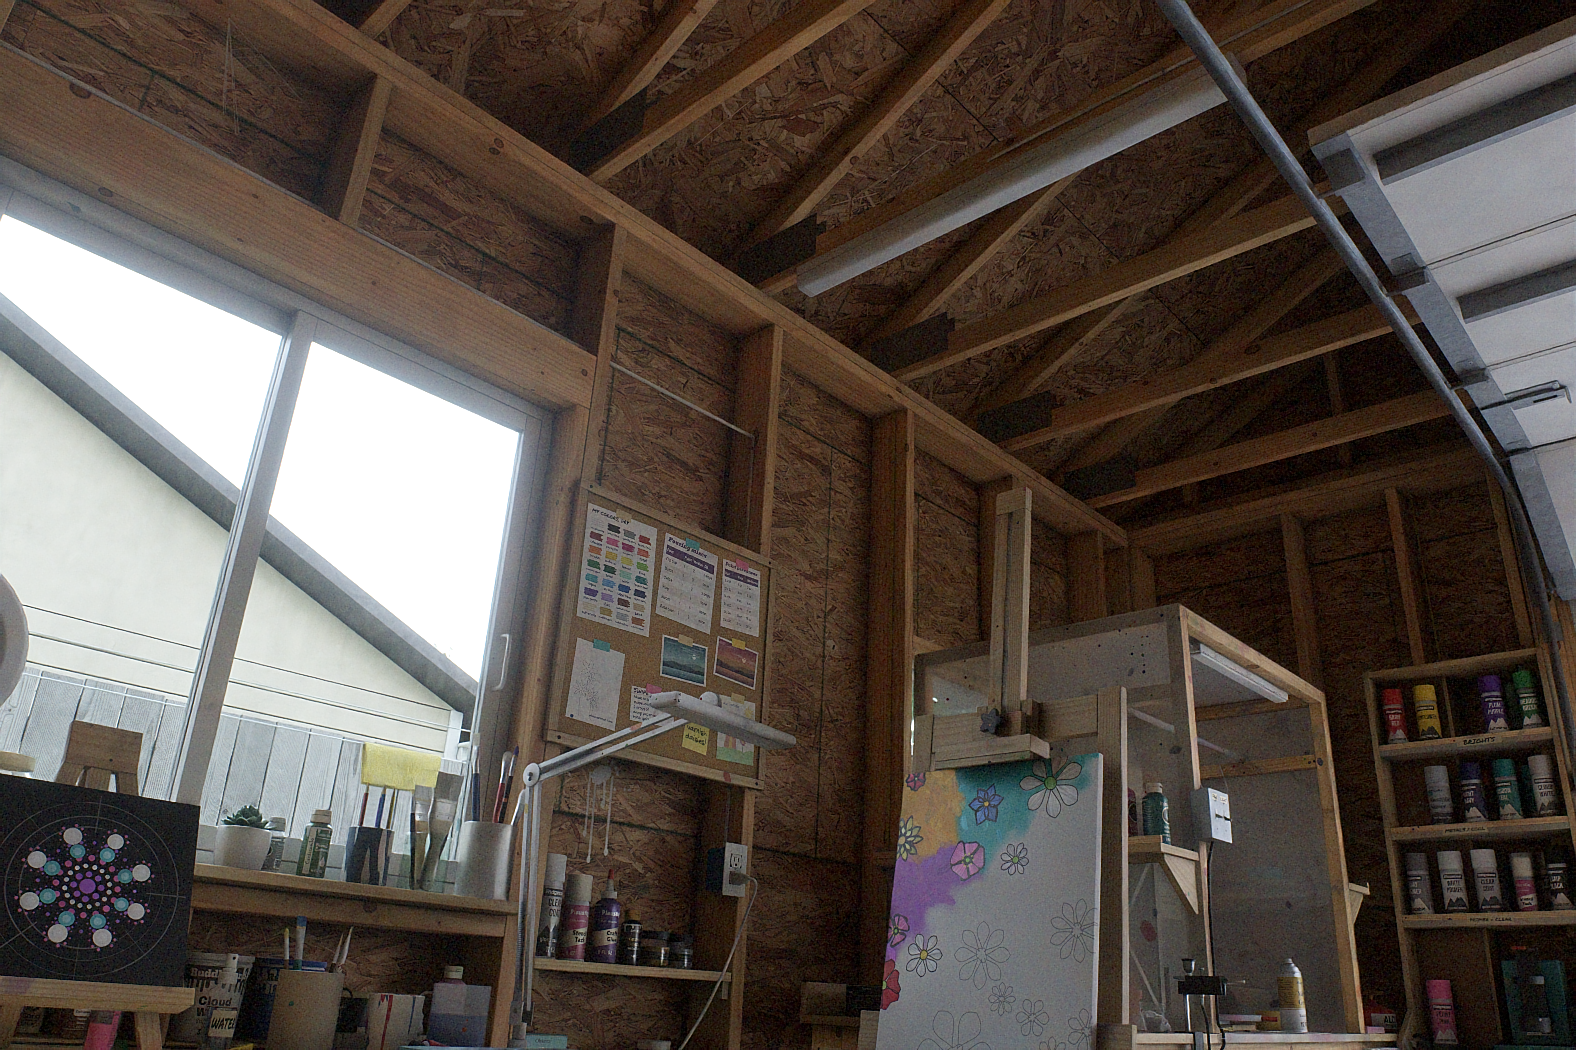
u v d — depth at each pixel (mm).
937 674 3208
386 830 1903
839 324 3612
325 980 1627
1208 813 2433
